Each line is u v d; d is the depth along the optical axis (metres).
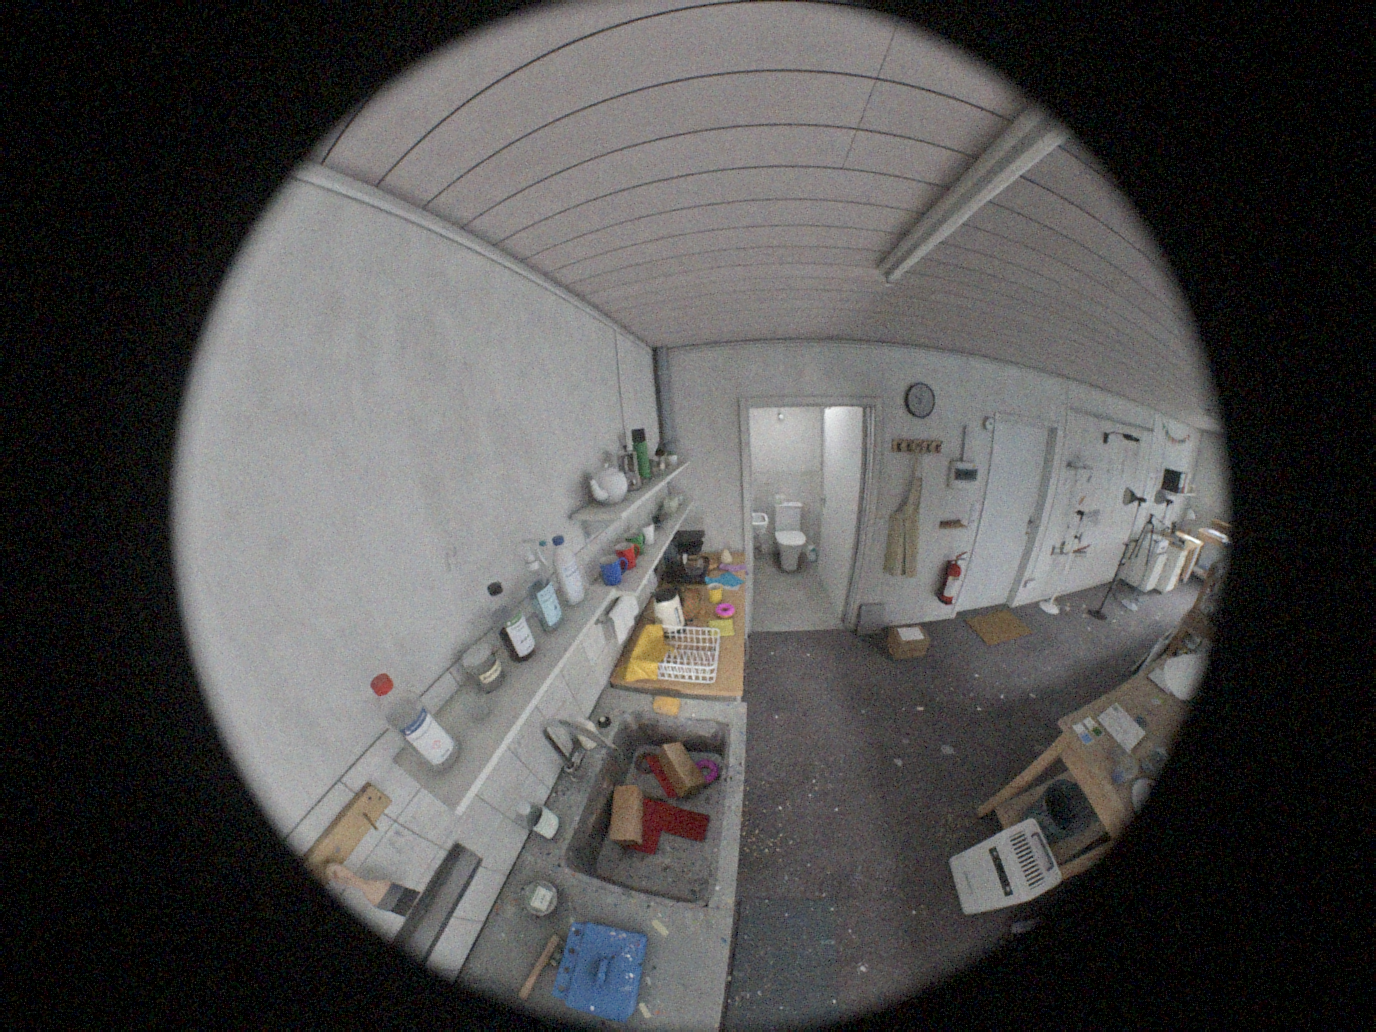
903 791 0.948
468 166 0.206
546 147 0.233
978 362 1.476
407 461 0.371
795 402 1.849
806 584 3.212
